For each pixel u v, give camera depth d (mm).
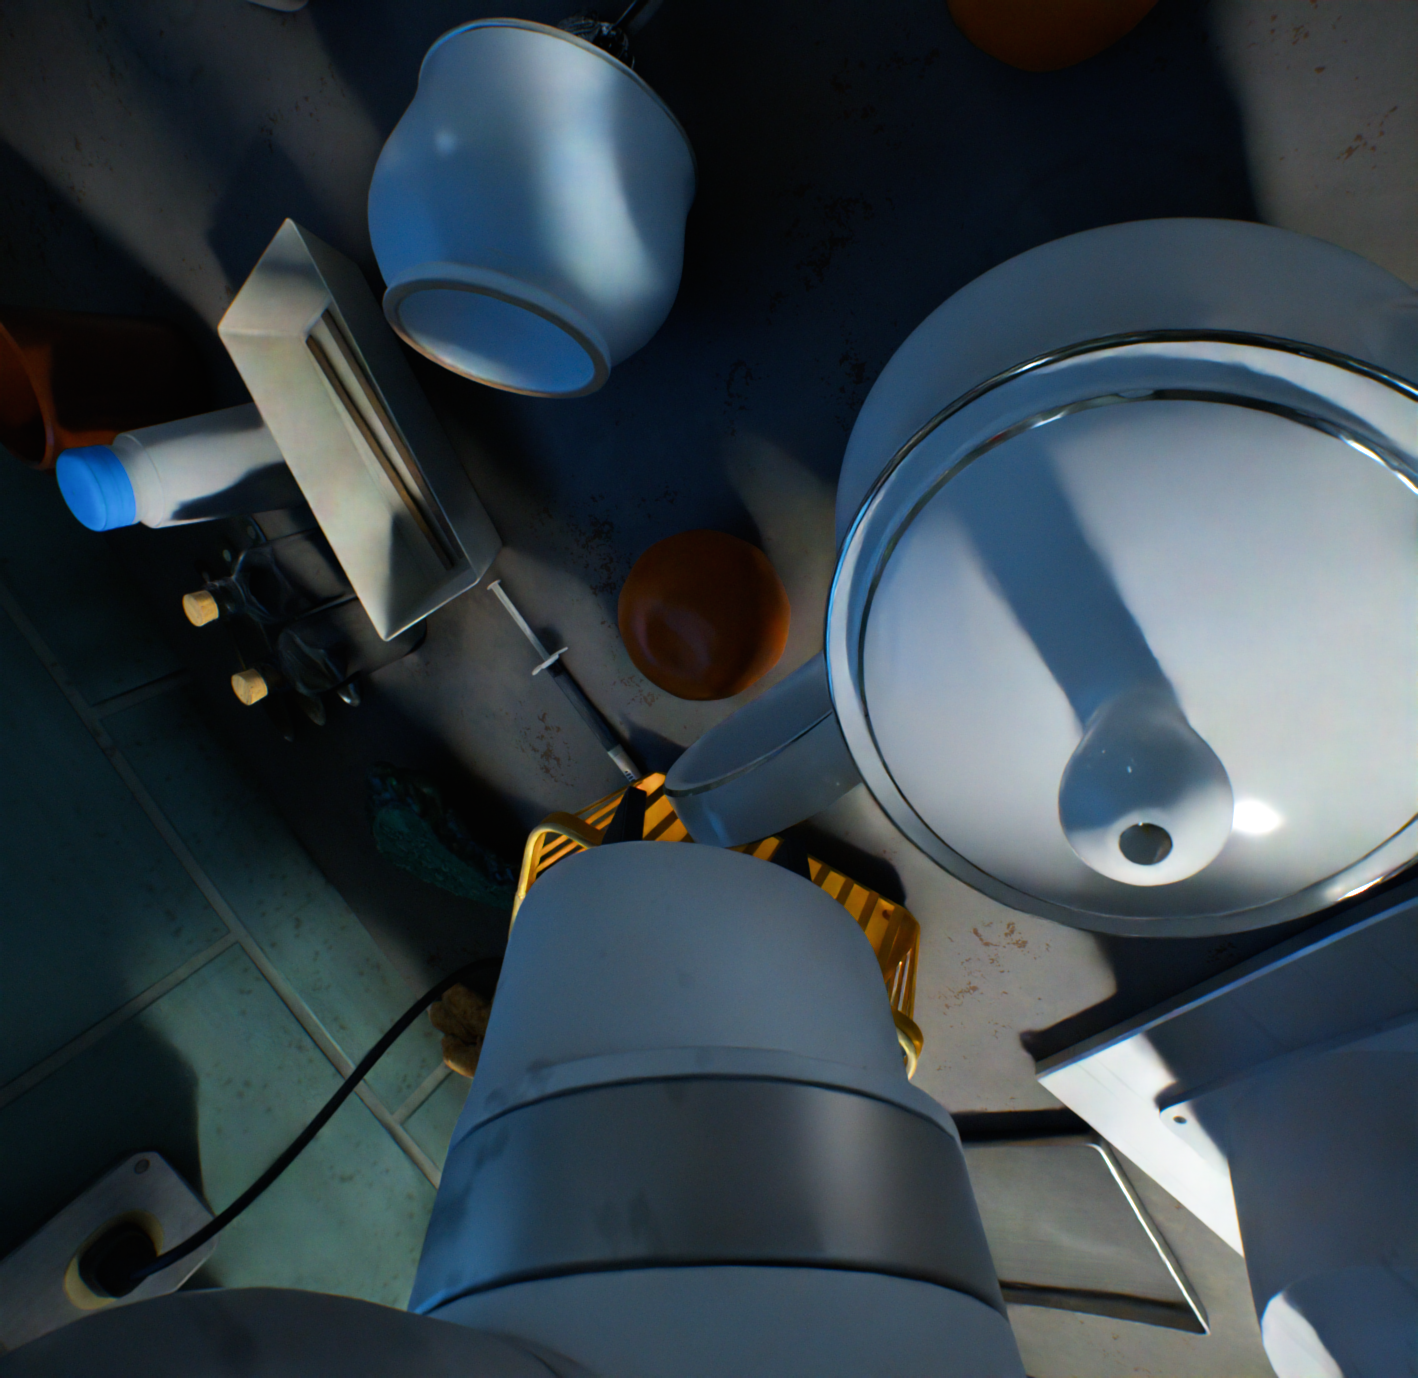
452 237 173
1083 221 192
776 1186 70
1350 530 80
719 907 119
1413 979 222
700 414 271
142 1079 447
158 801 517
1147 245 138
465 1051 527
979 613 103
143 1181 401
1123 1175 320
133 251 380
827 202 220
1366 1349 197
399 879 514
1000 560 99
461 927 501
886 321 228
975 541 101
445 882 440
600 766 370
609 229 179
